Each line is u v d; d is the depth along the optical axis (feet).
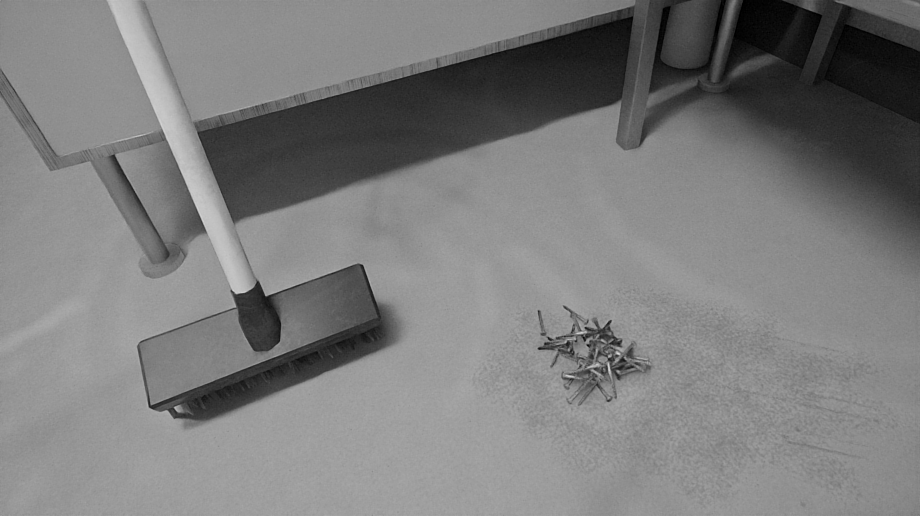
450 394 1.940
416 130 3.292
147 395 1.747
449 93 3.611
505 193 2.775
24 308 2.406
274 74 2.226
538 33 2.629
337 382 2.010
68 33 1.859
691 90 3.418
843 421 1.767
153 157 3.272
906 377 1.866
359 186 2.908
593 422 1.824
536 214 2.637
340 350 2.059
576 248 2.444
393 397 1.947
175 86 1.436
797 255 2.319
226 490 1.740
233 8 2.025
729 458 1.704
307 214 2.761
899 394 1.822
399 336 2.147
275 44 2.160
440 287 2.326
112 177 2.199
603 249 2.427
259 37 2.121
